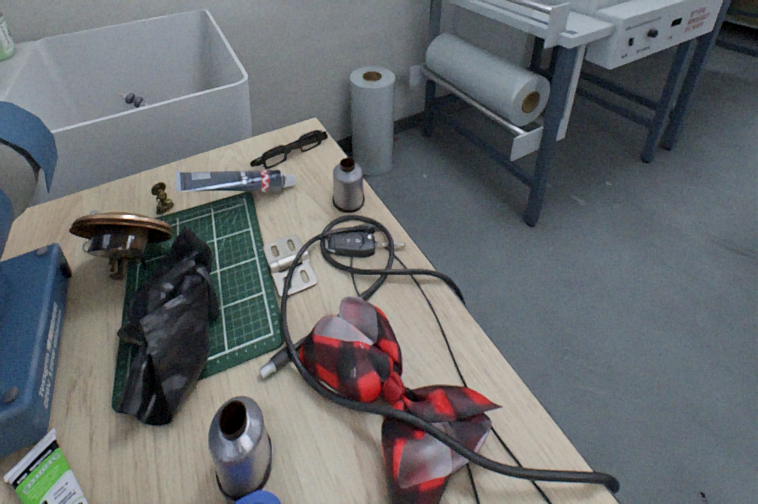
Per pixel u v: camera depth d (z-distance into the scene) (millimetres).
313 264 519
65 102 1206
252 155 723
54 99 1136
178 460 353
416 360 414
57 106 1144
